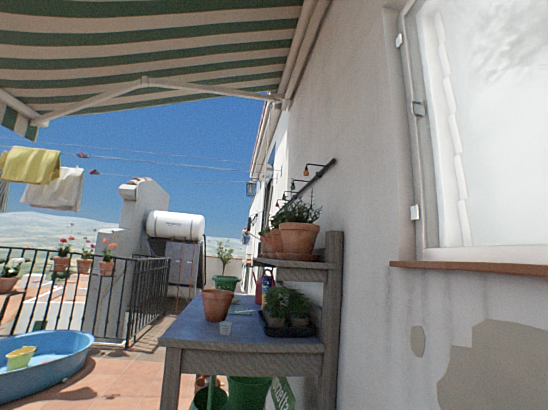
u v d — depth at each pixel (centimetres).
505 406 28.6
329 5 117.9
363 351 59.7
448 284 37.8
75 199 206.4
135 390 177.3
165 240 475.1
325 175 104.7
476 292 32.9
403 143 57.7
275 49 162.5
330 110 105.3
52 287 253.6
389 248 55.4
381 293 56.0
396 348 47.8
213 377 102.6
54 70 137.8
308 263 75.8
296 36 148.0
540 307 26.0
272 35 149.6
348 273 74.3
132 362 220.5
